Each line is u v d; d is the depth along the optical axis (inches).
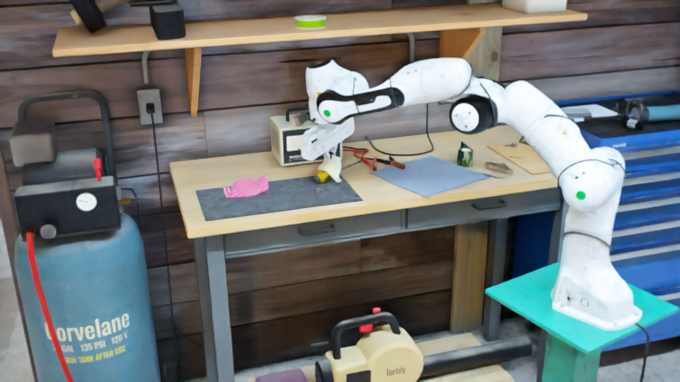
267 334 111.34
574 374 73.79
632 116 100.41
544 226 108.42
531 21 89.08
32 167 80.37
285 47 96.23
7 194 92.23
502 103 69.13
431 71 72.09
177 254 102.12
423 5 99.88
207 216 78.93
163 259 101.77
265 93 97.62
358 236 85.78
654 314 70.52
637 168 96.42
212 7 91.61
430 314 119.28
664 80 116.58
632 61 113.43
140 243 86.39
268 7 93.70
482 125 69.00
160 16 76.92
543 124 67.52
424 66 72.83
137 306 86.09
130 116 94.01
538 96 68.25
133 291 84.97
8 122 89.17
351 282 112.49
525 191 90.42
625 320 68.92
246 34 80.65
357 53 99.43
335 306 113.19
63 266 79.24
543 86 110.26
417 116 105.71
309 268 109.39
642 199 97.76
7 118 88.97
